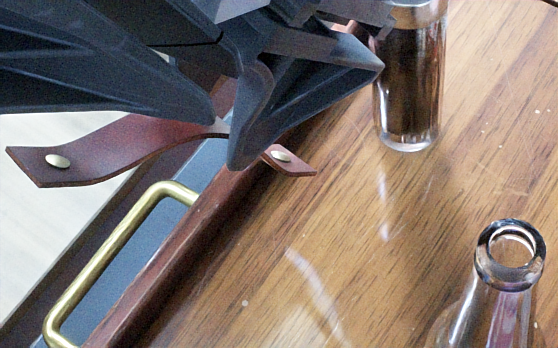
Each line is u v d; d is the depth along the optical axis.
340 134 0.664
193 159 1.317
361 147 0.657
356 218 0.631
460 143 0.649
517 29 0.691
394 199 0.634
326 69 0.376
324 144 0.661
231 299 0.613
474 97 0.666
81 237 0.654
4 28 0.248
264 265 0.622
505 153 0.642
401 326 0.590
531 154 0.639
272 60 0.340
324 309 0.602
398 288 0.603
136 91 0.251
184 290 0.619
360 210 0.633
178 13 0.246
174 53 0.265
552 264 0.598
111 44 0.233
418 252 0.614
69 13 0.228
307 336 0.594
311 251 0.623
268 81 0.335
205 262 0.628
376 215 0.630
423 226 0.622
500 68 0.676
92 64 0.247
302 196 0.643
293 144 0.664
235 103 0.376
